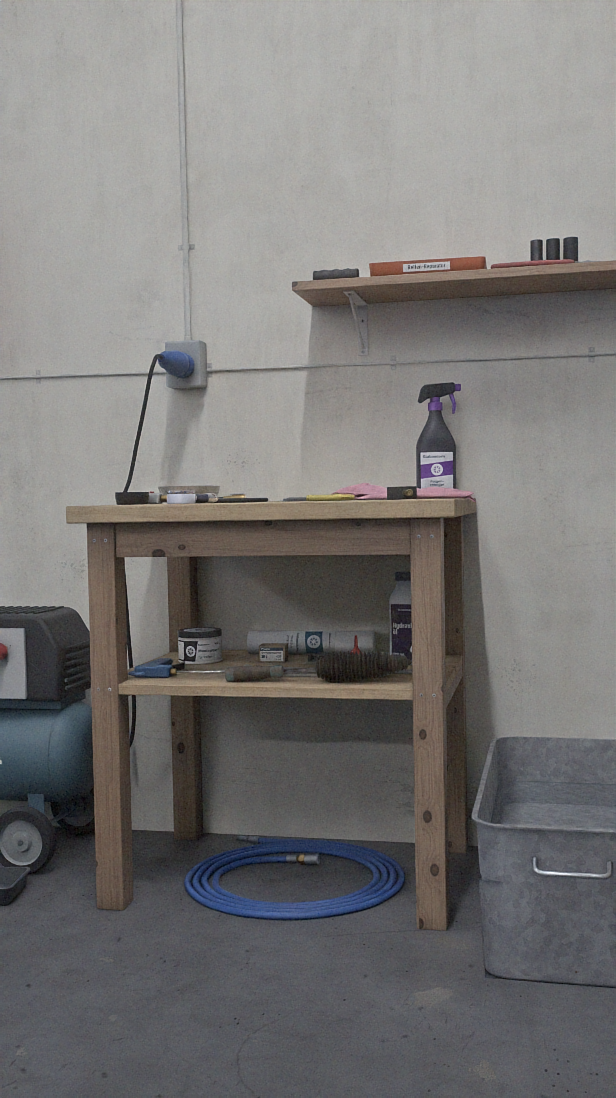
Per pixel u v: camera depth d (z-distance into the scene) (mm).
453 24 2565
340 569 2685
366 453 2658
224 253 2707
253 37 2665
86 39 2754
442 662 2110
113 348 2780
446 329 2602
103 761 2266
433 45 2576
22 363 2834
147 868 2533
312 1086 1585
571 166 2525
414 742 2127
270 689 2187
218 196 2703
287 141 2660
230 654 2659
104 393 2791
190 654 2511
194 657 2509
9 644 2541
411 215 2606
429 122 2587
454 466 2526
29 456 2843
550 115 2529
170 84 2714
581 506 2557
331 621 2697
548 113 2530
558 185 2533
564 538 2569
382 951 2045
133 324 2766
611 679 2563
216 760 2778
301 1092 1569
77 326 2798
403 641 2431
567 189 2529
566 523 2566
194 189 2715
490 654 2619
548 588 2583
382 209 2620
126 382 2778
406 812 2681
